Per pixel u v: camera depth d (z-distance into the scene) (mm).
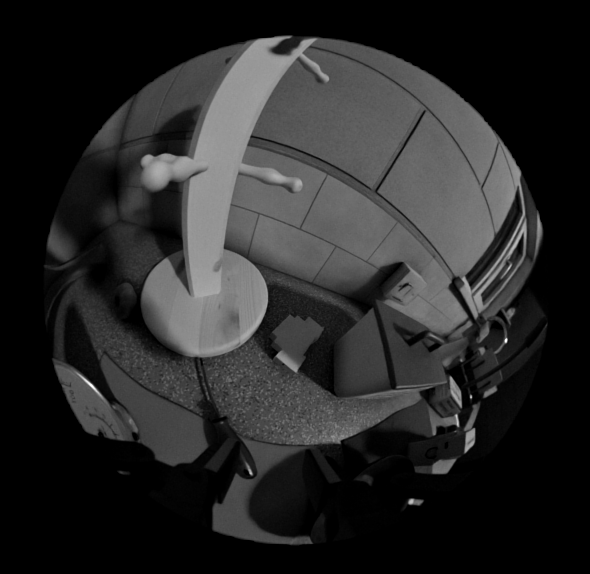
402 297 292
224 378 140
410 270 239
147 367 99
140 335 114
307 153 157
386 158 141
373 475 80
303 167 167
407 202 185
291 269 302
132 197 158
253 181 183
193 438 76
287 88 73
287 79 58
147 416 63
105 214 124
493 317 273
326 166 170
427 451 74
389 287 286
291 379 173
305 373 186
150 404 74
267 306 237
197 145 54
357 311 330
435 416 183
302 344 196
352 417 157
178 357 129
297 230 242
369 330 161
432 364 135
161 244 216
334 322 275
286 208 215
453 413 152
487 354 187
